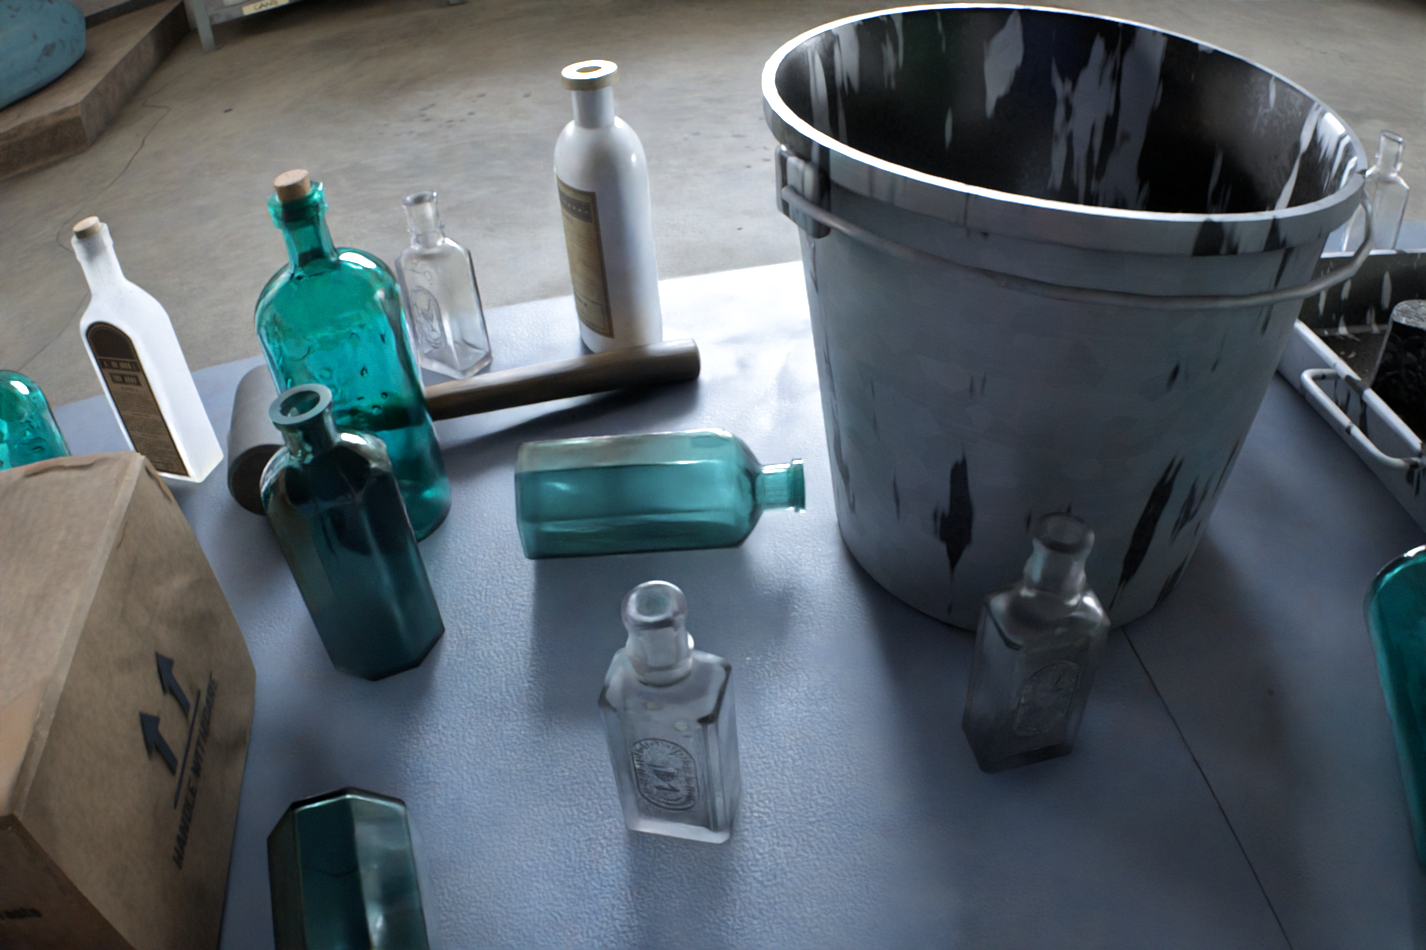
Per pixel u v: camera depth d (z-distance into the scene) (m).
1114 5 2.094
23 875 0.314
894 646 0.542
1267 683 0.509
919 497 0.493
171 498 0.457
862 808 0.476
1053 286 0.354
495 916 0.447
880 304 0.428
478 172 1.508
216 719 0.473
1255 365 0.418
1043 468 0.445
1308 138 0.443
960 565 0.511
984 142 0.575
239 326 1.242
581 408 0.699
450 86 1.821
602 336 0.720
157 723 0.405
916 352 0.431
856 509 0.549
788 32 1.922
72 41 2.035
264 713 0.531
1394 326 0.629
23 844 0.308
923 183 0.360
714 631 0.555
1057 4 2.078
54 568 0.382
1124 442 0.429
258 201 1.524
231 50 2.280
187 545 0.467
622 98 1.692
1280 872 0.435
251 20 2.502
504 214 1.394
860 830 0.468
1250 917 0.422
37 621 0.361
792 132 0.404
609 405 0.699
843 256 0.431
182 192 1.603
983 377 0.419
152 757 0.397
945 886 0.446
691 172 1.452
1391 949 0.401
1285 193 0.471
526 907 0.449
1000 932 0.429
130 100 2.111
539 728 0.517
